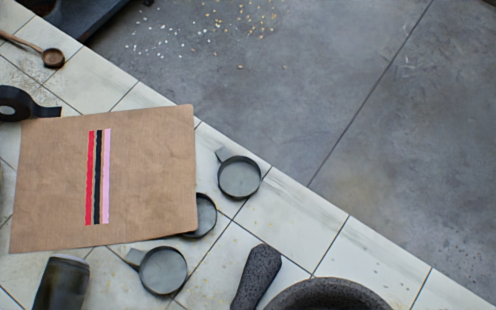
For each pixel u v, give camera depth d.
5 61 0.834
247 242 0.678
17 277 0.647
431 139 1.734
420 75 1.875
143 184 0.716
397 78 1.867
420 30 1.992
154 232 0.674
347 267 0.662
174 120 0.773
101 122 0.769
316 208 0.704
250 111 1.784
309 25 1.995
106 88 0.805
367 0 2.072
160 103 0.791
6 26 0.875
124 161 0.736
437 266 1.505
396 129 1.753
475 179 1.656
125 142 0.752
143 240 0.678
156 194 0.698
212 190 0.717
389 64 1.905
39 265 0.657
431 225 1.573
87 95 0.798
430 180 1.654
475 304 0.635
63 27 1.769
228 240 0.679
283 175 0.730
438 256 1.521
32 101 0.752
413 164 1.684
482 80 1.869
